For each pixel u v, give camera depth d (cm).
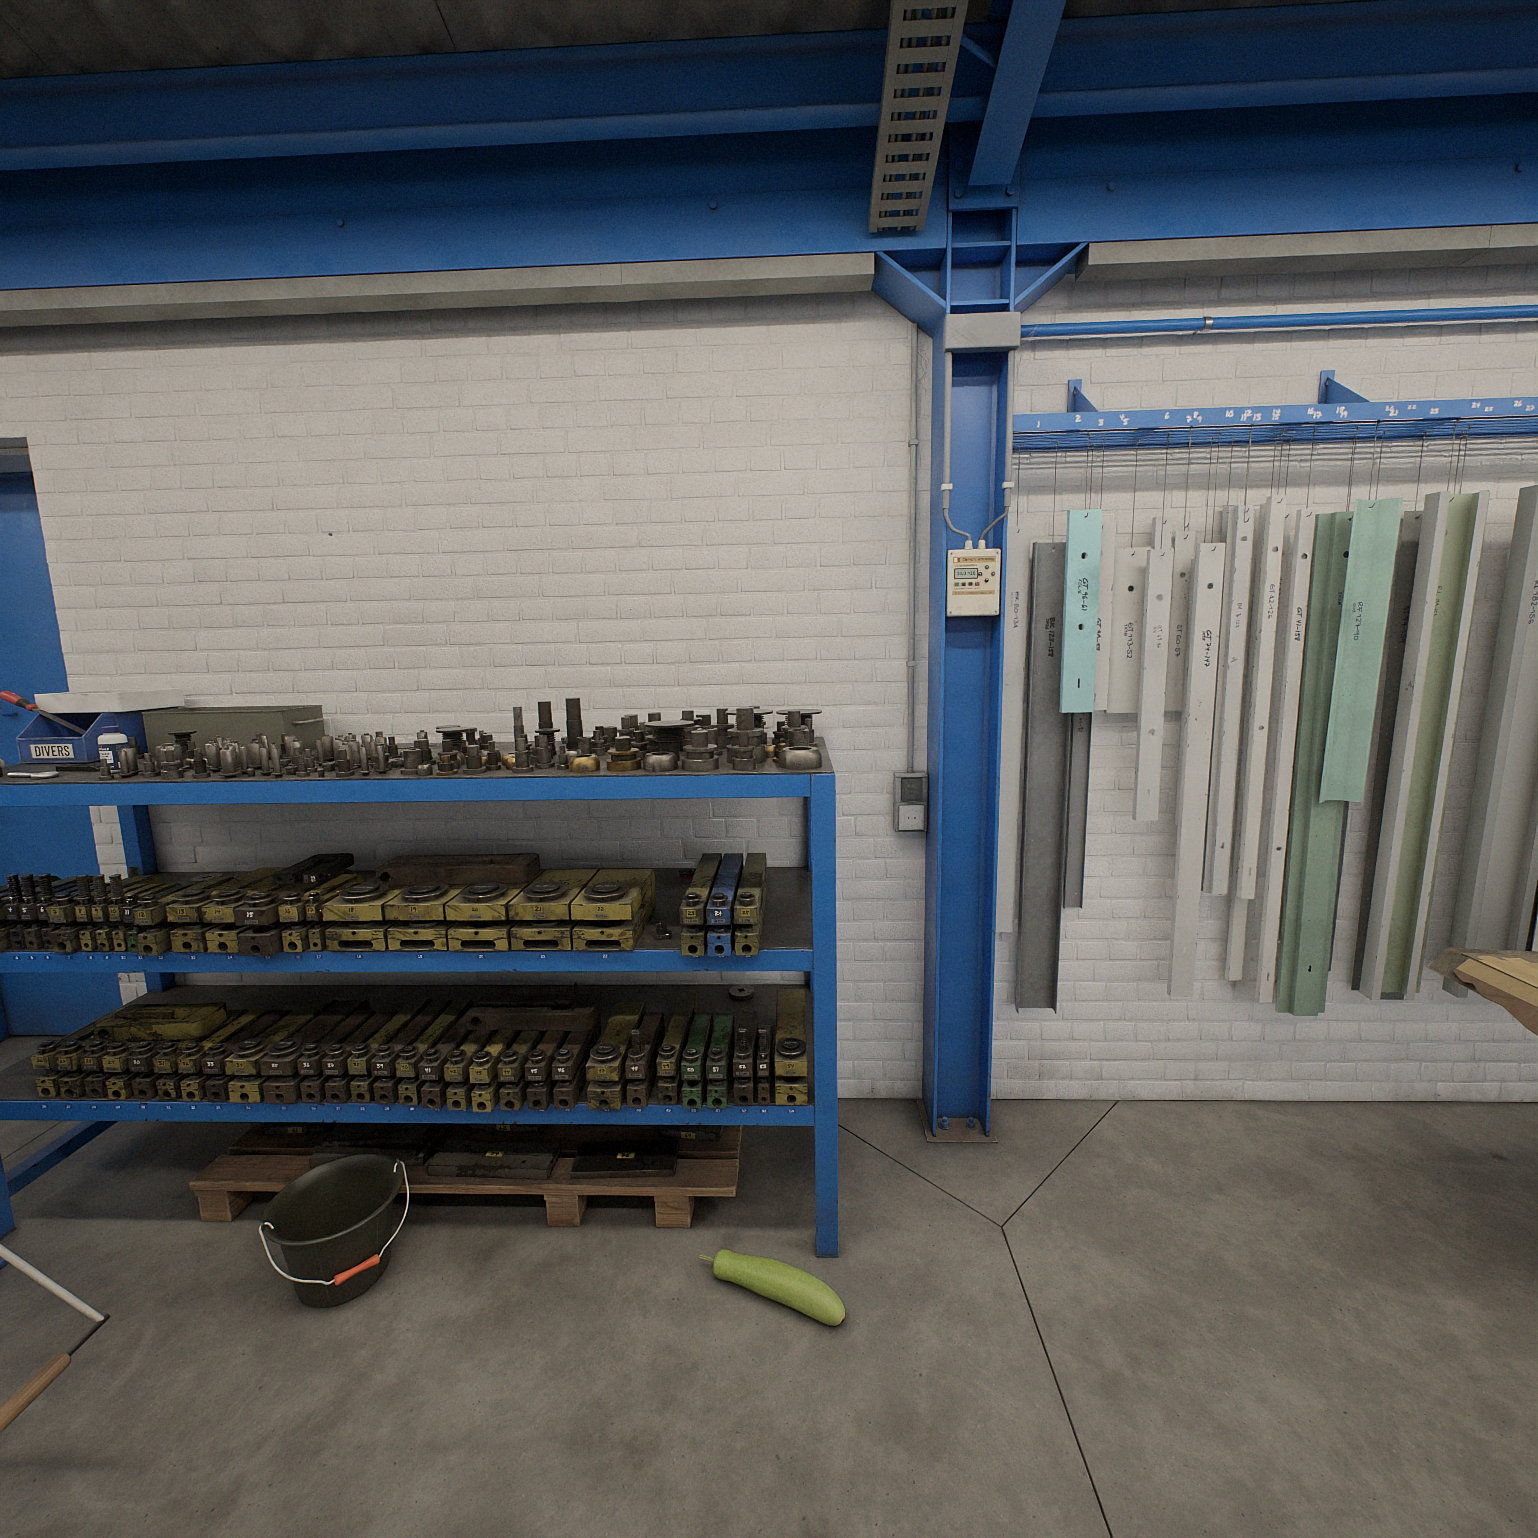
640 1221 209.2
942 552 212.5
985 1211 210.2
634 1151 215.3
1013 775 237.4
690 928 179.8
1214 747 228.6
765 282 205.4
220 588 244.1
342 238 205.6
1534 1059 251.2
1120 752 240.5
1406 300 216.3
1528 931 241.7
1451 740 215.4
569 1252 198.9
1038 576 227.7
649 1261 195.5
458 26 177.6
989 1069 237.1
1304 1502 138.0
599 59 176.6
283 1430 154.7
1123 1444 148.6
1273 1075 255.9
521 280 205.8
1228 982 251.6
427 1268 194.7
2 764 206.7
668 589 237.9
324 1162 214.2
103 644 248.4
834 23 176.0
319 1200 199.4
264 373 232.4
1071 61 173.3
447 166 202.0
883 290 216.3
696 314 224.6
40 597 287.9
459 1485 143.8
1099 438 217.6
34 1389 127.9
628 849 252.3
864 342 224.2
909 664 235.4
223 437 236.1
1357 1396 157.0
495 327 227.6
